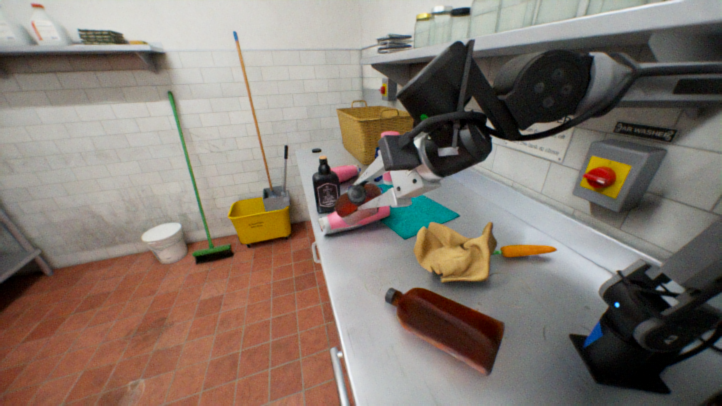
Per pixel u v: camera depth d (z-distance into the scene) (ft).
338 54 6.384
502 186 2.739
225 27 5.445
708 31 1.025
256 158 6.846
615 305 1.166
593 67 0.685
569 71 0.658
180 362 4.219
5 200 5.492
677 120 1.462
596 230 1.933
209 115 6.055
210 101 5.938
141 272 6.227
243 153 6.682
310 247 6.958
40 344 4.560
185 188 6.594
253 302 5.308
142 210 6.487
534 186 2.435
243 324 4.847
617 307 1.154
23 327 4.888
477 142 0.808
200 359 4.257
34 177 5.485
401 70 4.310
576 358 1.333
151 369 4.126
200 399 3.723
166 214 6.721
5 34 4.166
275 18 5.659
